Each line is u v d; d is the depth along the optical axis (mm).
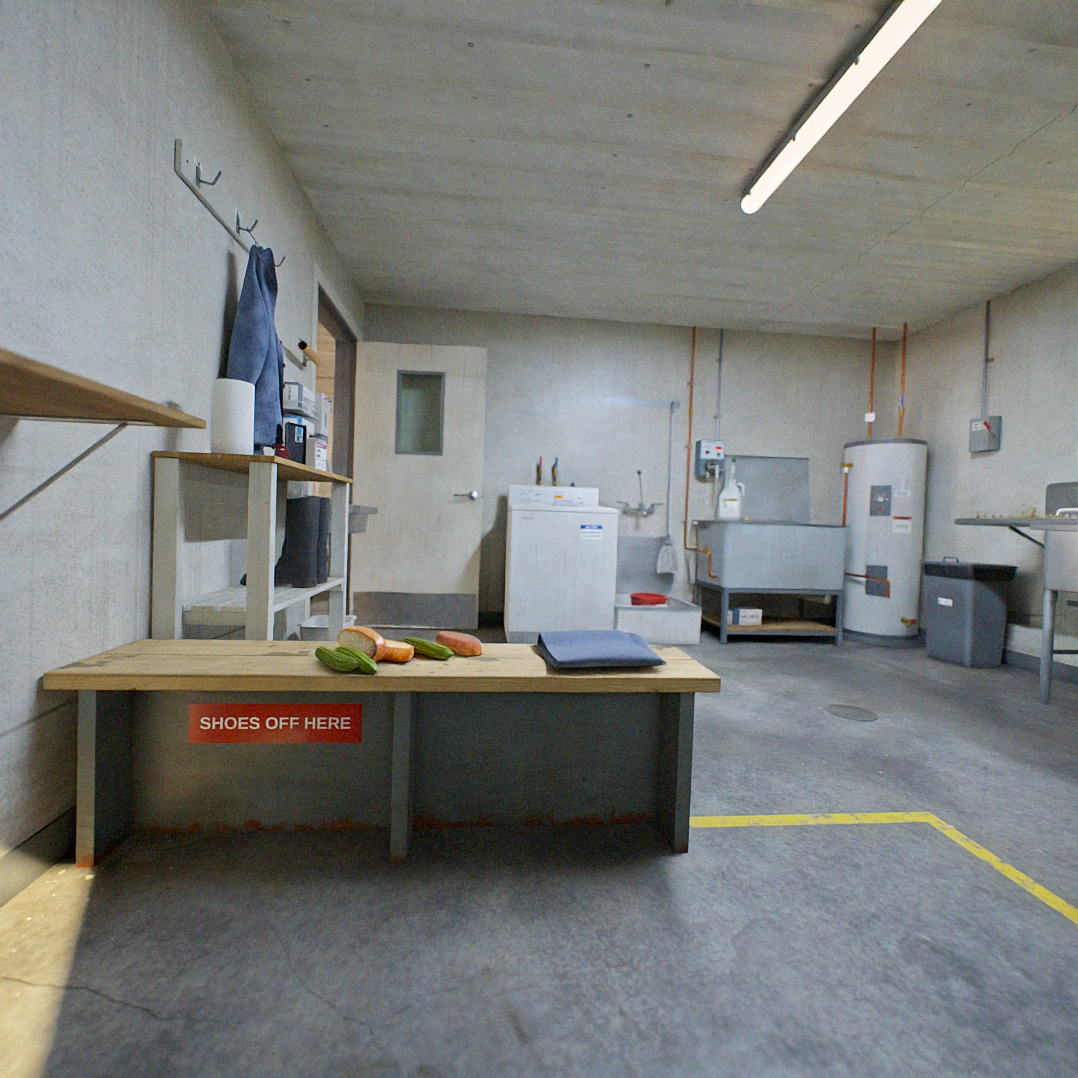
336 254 3217
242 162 1984
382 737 1365
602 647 1357
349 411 3824
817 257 3076
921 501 3837
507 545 3798
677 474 4245
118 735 1257
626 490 4208
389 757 1368
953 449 3827
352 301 3625
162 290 1528
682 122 2108
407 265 3388
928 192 2481
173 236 1571
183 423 1046
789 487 4260
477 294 3782
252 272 1887
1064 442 3089
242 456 1515
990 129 2084
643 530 4229
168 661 1257
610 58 1807
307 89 2005
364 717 1360
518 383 4107
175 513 1511
